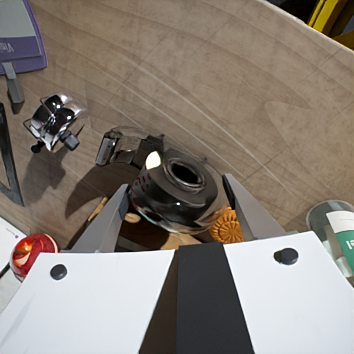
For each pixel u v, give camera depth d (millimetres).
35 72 173
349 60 127
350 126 150
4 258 276
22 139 219
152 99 175
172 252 70
